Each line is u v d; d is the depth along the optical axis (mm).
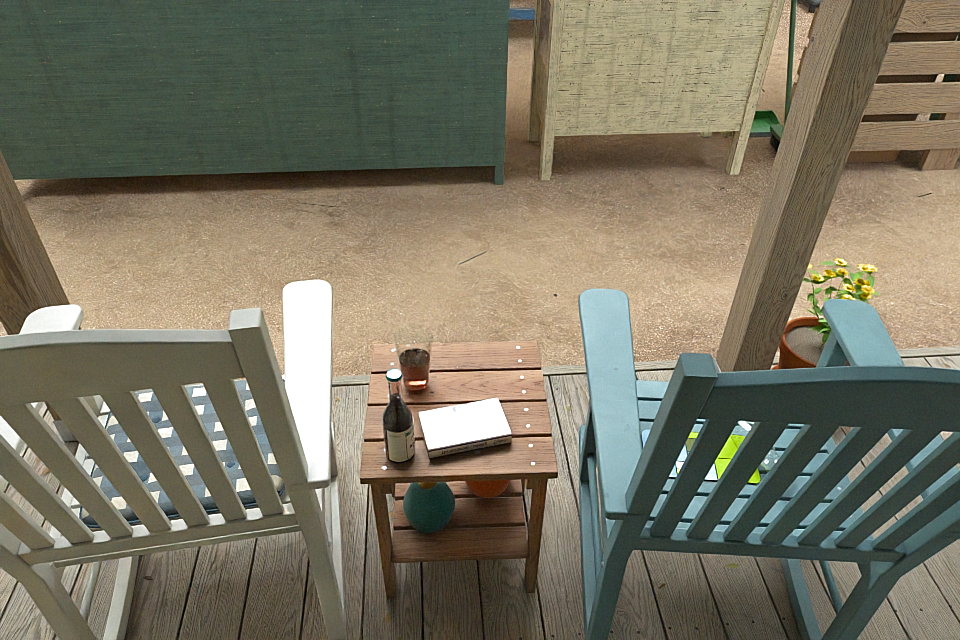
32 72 2858
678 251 2949
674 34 2998
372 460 1480
